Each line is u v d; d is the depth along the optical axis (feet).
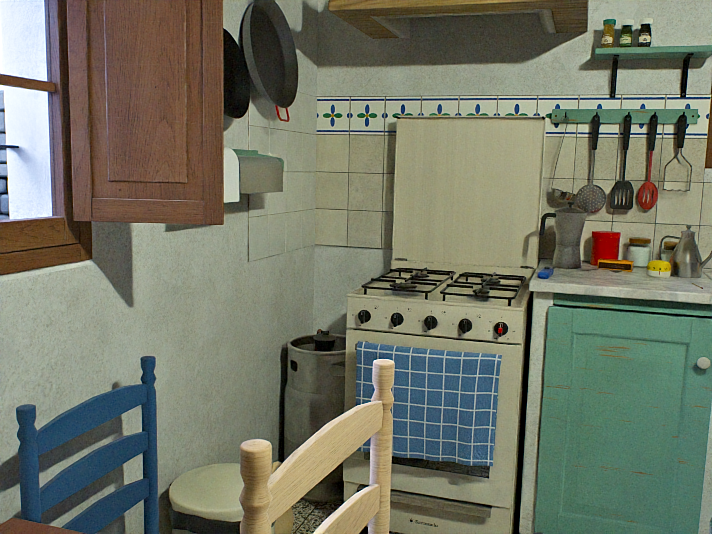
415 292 7.740
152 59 4.811
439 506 7.315
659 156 8.244
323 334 8.676
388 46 9.095
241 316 7.785
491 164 8.622
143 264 5.963
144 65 4.820
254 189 6.986
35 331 4.826
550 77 8.536
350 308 7.441
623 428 6.933
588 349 6.938
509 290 7.391
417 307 7.214
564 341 6.995
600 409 6.977
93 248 5.353
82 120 4.886
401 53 9.055
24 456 4.245
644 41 7.805
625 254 8.500
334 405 8.436
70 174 5.049
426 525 7.511
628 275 7.543
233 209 7.436
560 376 7.052
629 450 6.943
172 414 6.566
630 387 6.862
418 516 7.526
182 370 6.678
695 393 6.683
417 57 8.998
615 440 6.972
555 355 7.040
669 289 6.681
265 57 7.712
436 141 8.797
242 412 7.972
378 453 3.631
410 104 9.063
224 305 7.392
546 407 7.136
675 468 6.844
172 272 6.397
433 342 7.189
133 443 5.277
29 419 4.225
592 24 8.312
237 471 6.360
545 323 7.096
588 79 8.406
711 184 8.113
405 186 8.983
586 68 8.397
